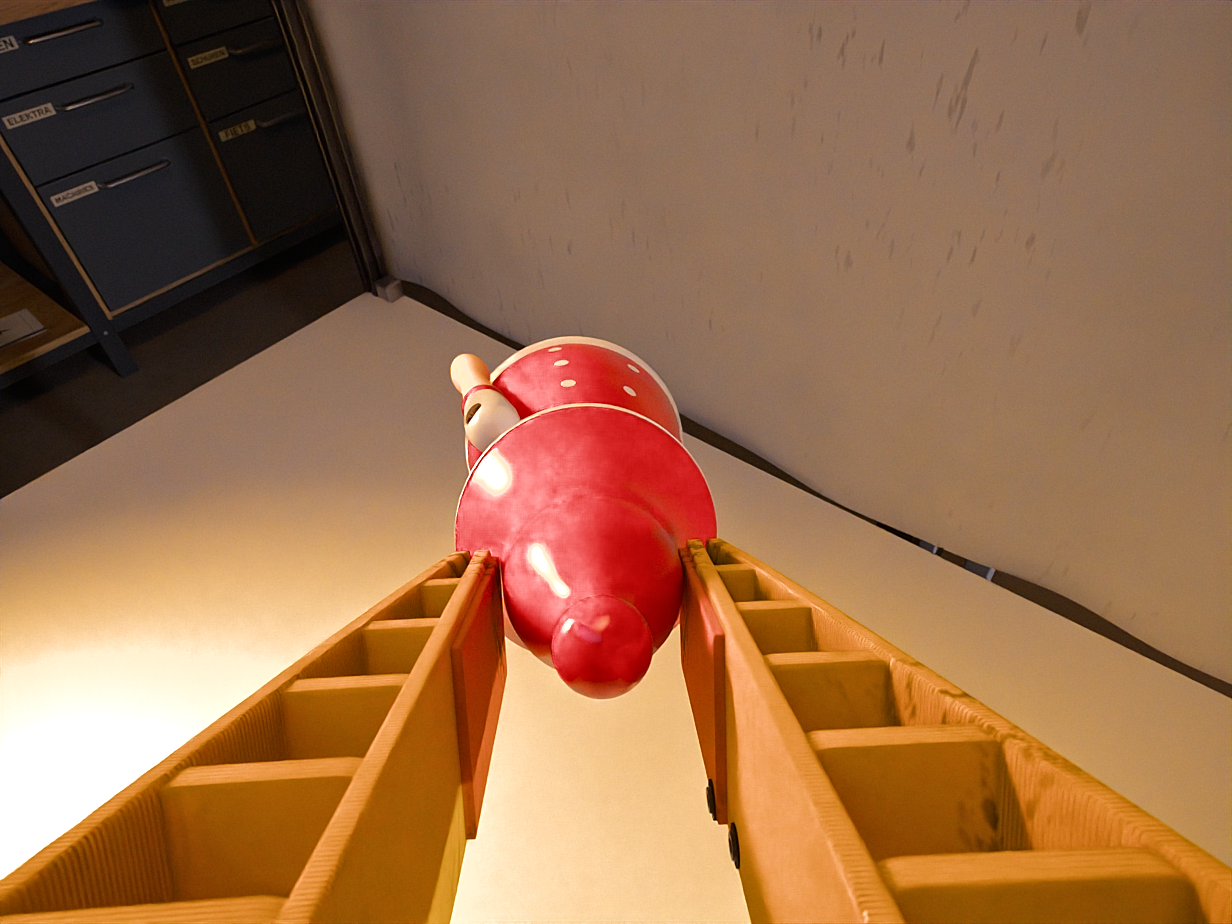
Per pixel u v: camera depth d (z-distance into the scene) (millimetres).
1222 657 451
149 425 678
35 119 1871
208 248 2292
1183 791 418
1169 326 373
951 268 415
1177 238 349
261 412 681
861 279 454
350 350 737
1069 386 416
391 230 777
